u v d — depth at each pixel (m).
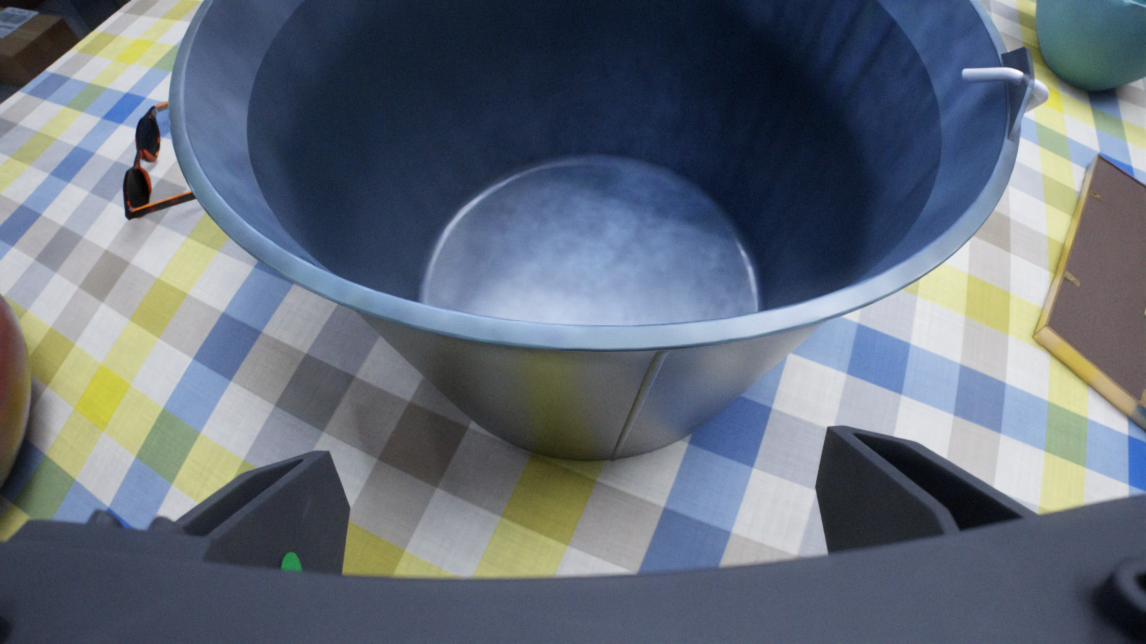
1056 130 0.521
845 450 0.096
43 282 0.430
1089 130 0.526
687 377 0.206
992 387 0.388
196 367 0.394
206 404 0.381
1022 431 0.372
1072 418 0.375
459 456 0.369
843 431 0.101
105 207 0.468
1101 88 0.538
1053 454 0.362
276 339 0.405
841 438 0.098
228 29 0.221
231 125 0.209
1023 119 0.525
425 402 0.385
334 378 0.392
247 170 0.204
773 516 0.351
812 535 0.345
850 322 0.412
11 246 0.450
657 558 0.341
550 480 0.363
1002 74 0.178
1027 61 0.171
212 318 0.413
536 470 0.365
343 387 0.389
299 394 0.386
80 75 0.571
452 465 0.366
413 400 0.385
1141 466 0.355
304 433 0.374
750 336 0.138
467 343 0.180
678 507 0.355
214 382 0.389
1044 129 0.520
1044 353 0.400
